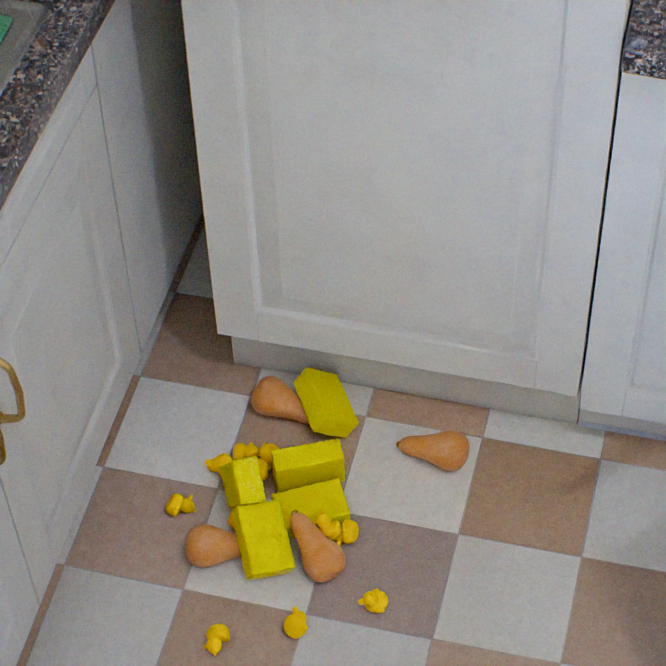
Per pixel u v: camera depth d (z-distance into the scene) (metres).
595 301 2.545
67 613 2.644
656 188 2.339
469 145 2.354
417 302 2.635
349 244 2.565
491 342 2.681
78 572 2.691
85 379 2.544
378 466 2.827
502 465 2.832
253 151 2.461
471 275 2.561
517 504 2.785
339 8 2.207
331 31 2.242
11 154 1.980
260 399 2.843
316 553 2.642
